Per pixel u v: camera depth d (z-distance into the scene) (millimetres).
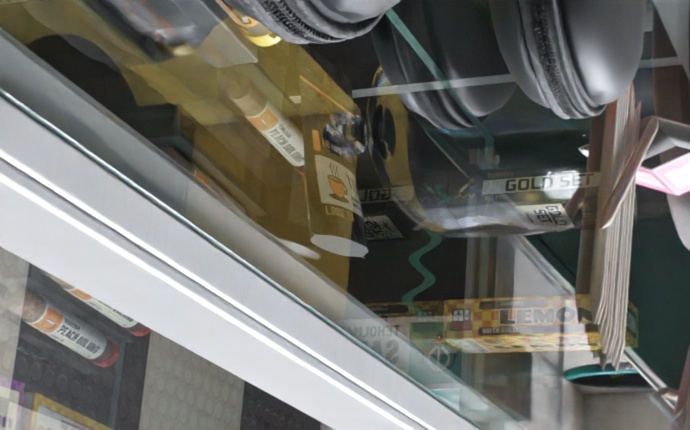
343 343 298
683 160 604
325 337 290
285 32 248
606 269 500
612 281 510
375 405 312
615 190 509
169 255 236
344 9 244
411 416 331
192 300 244
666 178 621
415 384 338
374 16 256
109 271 232
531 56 393
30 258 228
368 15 252
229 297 254
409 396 330
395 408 324
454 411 362
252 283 262
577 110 412
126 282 237
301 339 279
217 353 276
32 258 228
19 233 217
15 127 200
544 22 386
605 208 494
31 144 203
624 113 543
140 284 237
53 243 220
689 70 698
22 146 201
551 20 386
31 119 203
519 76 405
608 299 502
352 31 254
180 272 240
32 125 203
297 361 278
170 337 268
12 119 199
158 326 261
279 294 272
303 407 315
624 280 524
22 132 201
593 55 394
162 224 234
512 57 400
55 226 213
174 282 237
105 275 234
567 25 388
